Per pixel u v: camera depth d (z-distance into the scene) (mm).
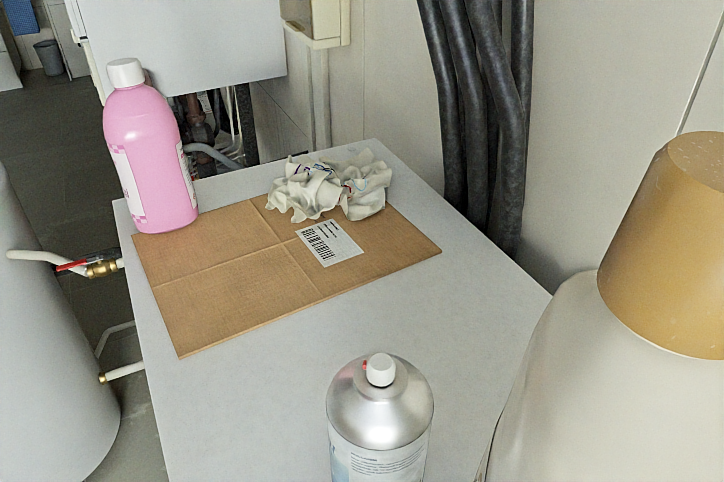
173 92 1249
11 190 1398
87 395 1741
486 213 641
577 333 146
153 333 488
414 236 596
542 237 634
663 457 119
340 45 1013
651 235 115
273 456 390
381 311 509
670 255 111
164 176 566
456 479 375
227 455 390
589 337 140
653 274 117
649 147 464
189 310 506
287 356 466
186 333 482
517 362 458
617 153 498
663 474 118
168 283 536
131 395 2148
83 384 1716
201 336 479
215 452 392
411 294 528
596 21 476
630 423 125
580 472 123
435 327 492
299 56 1247
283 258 567
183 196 588
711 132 121
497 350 469
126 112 524
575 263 594
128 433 2008
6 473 1584
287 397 432
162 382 443
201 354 468
